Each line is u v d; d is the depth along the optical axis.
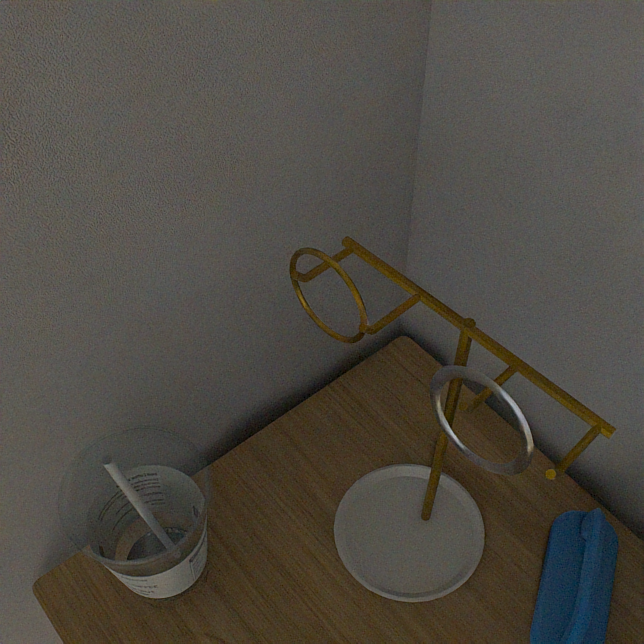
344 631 0.560
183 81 0.422
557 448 0.671
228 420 0.679
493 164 0.555
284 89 0.478
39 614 0.666
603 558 0.556
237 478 0.646
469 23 0.500
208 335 0.584
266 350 0.651
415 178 0.640
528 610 0.568
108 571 0.590
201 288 0.545
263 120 0.483
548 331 0.601
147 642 0.553
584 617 0.489
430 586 0.577
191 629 0.561
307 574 0.590
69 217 0.428
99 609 0.569
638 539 0.604
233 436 0.702
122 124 0.413
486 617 0.566
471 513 0.614
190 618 0.566
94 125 0.401
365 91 0.531
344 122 0.537
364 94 0.532
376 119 0.558
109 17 0.366
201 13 0.401
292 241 0.582
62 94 0.375
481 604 0.572
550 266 0.562
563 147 0.492
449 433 0.452
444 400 0.697
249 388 0.670
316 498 0.634
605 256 0.511
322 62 0.485
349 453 0.662
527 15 0.457
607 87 0.438
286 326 0.649
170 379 0.586
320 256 0.462
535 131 0.505
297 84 0.483
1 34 0.332
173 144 0.447
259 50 0.445
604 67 0.432
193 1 0.393
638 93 0.423
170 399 0.602
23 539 0.582
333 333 0.506
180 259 0.512
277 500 0.633
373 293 0.713
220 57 0.429
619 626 0.557
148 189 0.455
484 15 0.486
